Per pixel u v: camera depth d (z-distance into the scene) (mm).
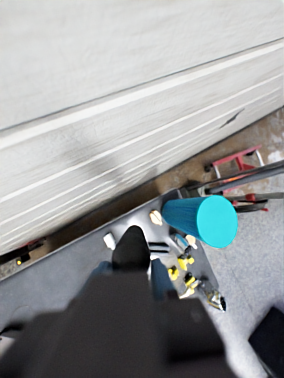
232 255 1147
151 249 467
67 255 435
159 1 77
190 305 53
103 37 78
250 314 1110
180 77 151
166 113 206
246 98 378
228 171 1256
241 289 1126
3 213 221
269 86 393
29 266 418
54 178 204
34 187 197
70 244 451
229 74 199
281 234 1293
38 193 222
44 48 69
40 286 408
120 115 151
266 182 1340
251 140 1371
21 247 698
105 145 195
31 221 355
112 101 130
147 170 606
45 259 424
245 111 563
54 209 369
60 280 421
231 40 137
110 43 83
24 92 82
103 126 153
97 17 69
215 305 419
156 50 103
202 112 289
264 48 191
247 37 145
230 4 101
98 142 178
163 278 79
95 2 64
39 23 61
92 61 87
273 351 937
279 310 1108
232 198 507
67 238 894
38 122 109
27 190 194
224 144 1288
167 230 518
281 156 1434
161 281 77
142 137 243
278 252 1257
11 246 530
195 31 106
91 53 82
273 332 1018
